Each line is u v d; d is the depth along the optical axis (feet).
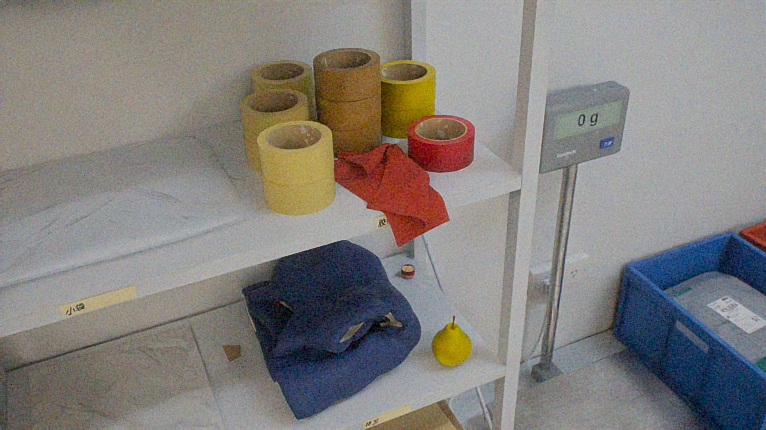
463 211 5.396
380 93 3.720
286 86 3.843
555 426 5.676
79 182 3.530
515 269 3.868
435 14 4.468
